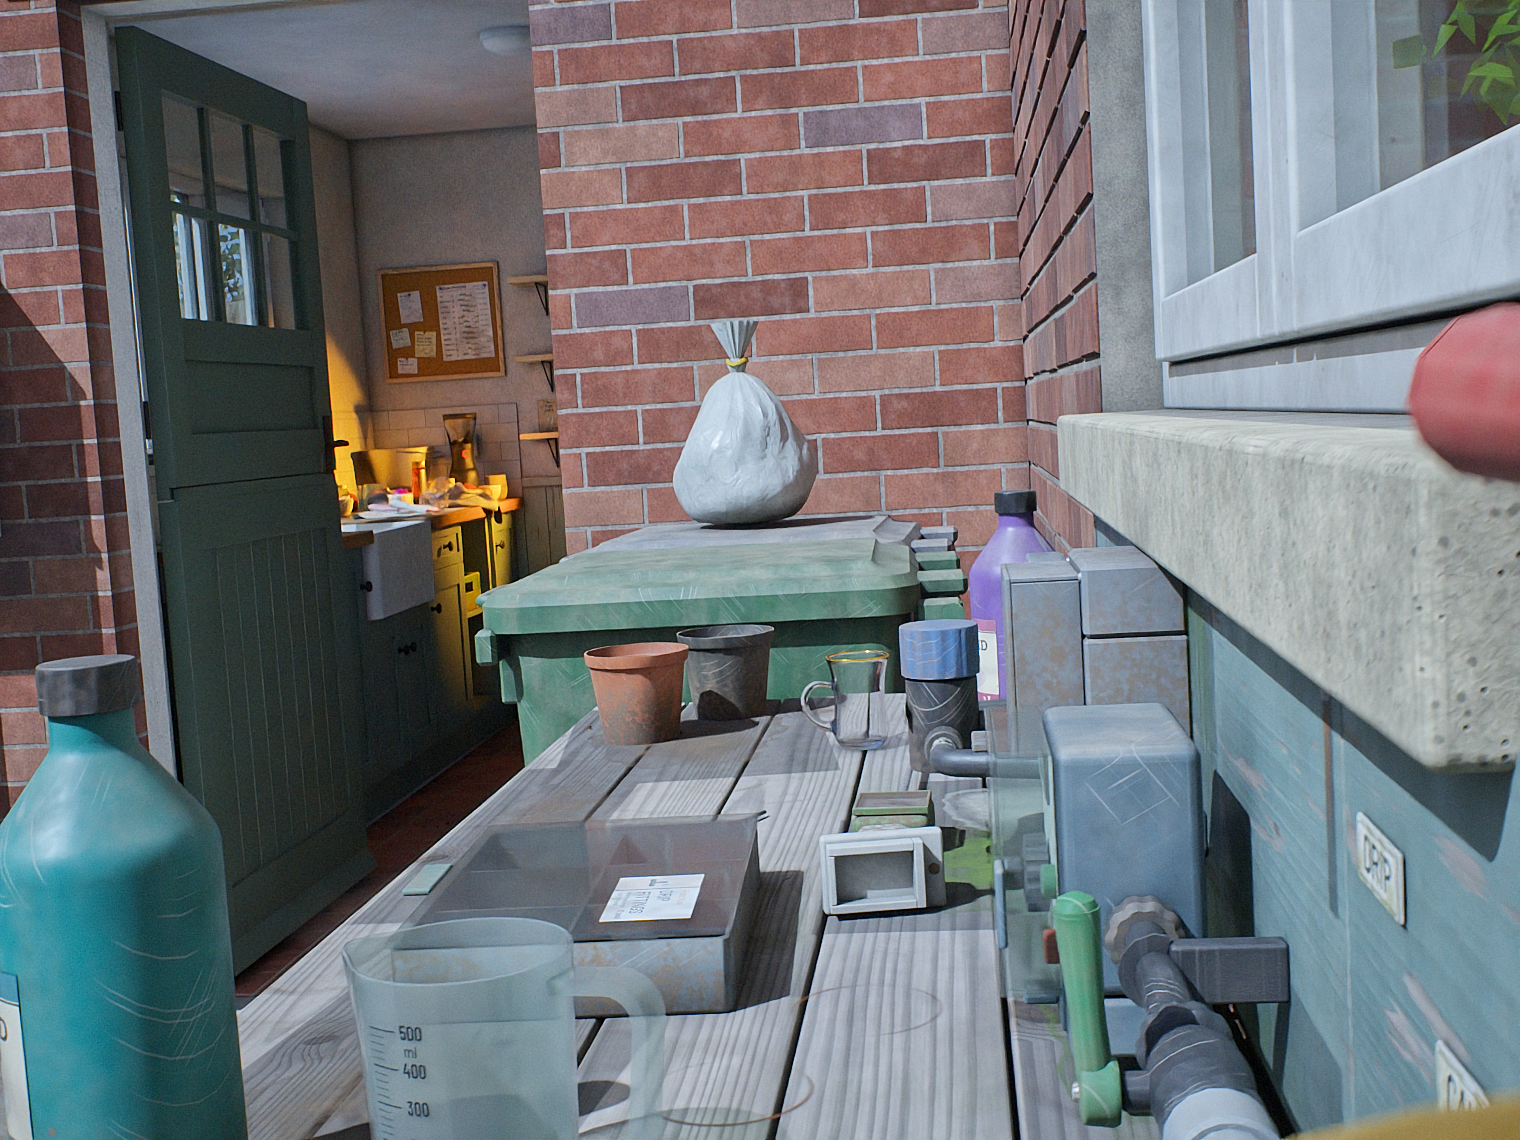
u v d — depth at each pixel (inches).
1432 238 26.73
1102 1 64.12
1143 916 28.79
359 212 275.67
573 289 130.61
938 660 46.27
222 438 155.21
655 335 130.28
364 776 202.28
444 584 237.56
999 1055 33.80
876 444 129.30
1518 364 5.18
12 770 139.10
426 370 276.63
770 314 129.22
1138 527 38.21
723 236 129.04
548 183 130.05
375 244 275.89
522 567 278.05
